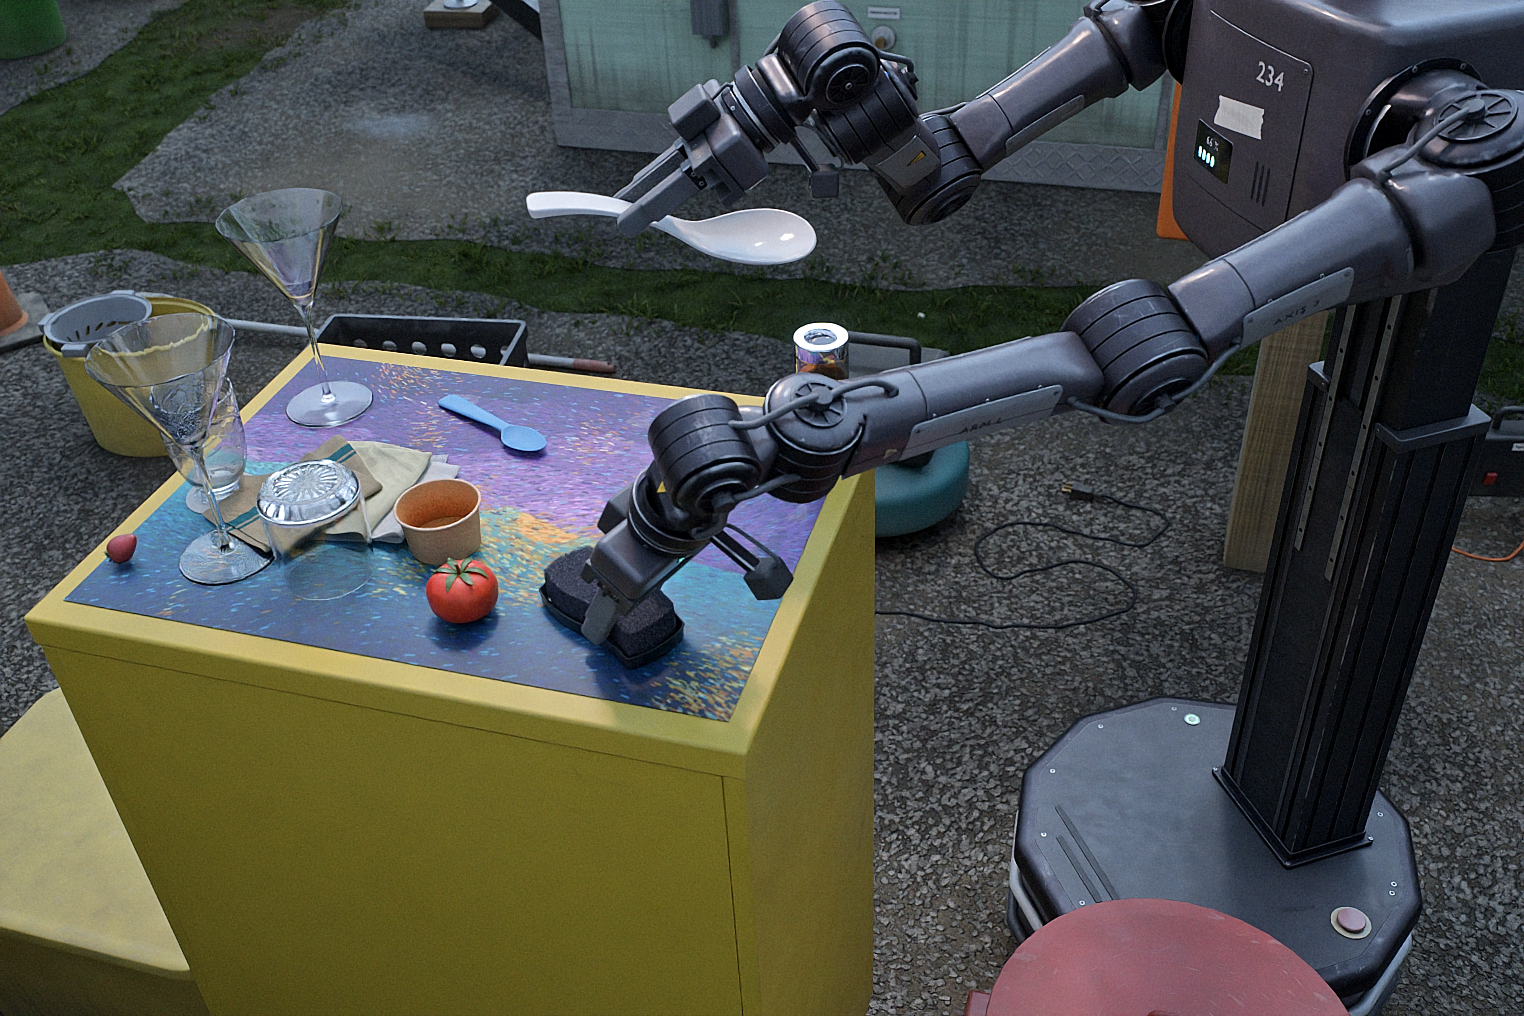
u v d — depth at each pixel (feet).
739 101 3.773
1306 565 5.507
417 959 4.463
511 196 13.915
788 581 3.396
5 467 10.506
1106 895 6.014
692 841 3.719
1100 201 13.260
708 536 3.316
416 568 4.069
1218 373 10.823
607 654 3.746
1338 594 5.349
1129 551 9.166
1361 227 3.532
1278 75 3.996
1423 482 4.974
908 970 6.754
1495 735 7.775
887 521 8.995
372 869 4.234
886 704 8.165
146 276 12.882
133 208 14.093
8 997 6.372
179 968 5.514
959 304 11.842
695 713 3.559
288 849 4.301
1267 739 6.058
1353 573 5.260
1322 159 3.952
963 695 8.196
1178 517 9.426
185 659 3.874
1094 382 3.548
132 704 4.085
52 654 4.052
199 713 4.016
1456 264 3.578
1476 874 7.050
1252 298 3.555
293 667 3.769
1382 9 3.761
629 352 11.438
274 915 4.556
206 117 15.920
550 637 3.809
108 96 16.634
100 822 6.139
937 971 6.743
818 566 4.004
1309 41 3.859
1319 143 3.941
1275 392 8.202
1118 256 12.380
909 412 3.337
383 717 3.785
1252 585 8.850
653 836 3.754
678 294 12.191
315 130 15.499
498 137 15.118
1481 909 6.886
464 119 15.565
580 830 3.829
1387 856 6.112
